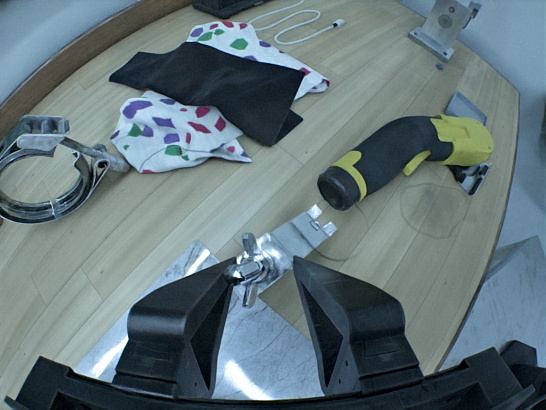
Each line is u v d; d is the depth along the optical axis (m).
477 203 0.250
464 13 0.279
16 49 0.183
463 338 0.263
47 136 0.132
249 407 0.051
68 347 0.167
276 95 0.266
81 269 0.195
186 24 0.335
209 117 0.253
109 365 0.166
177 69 0.264
